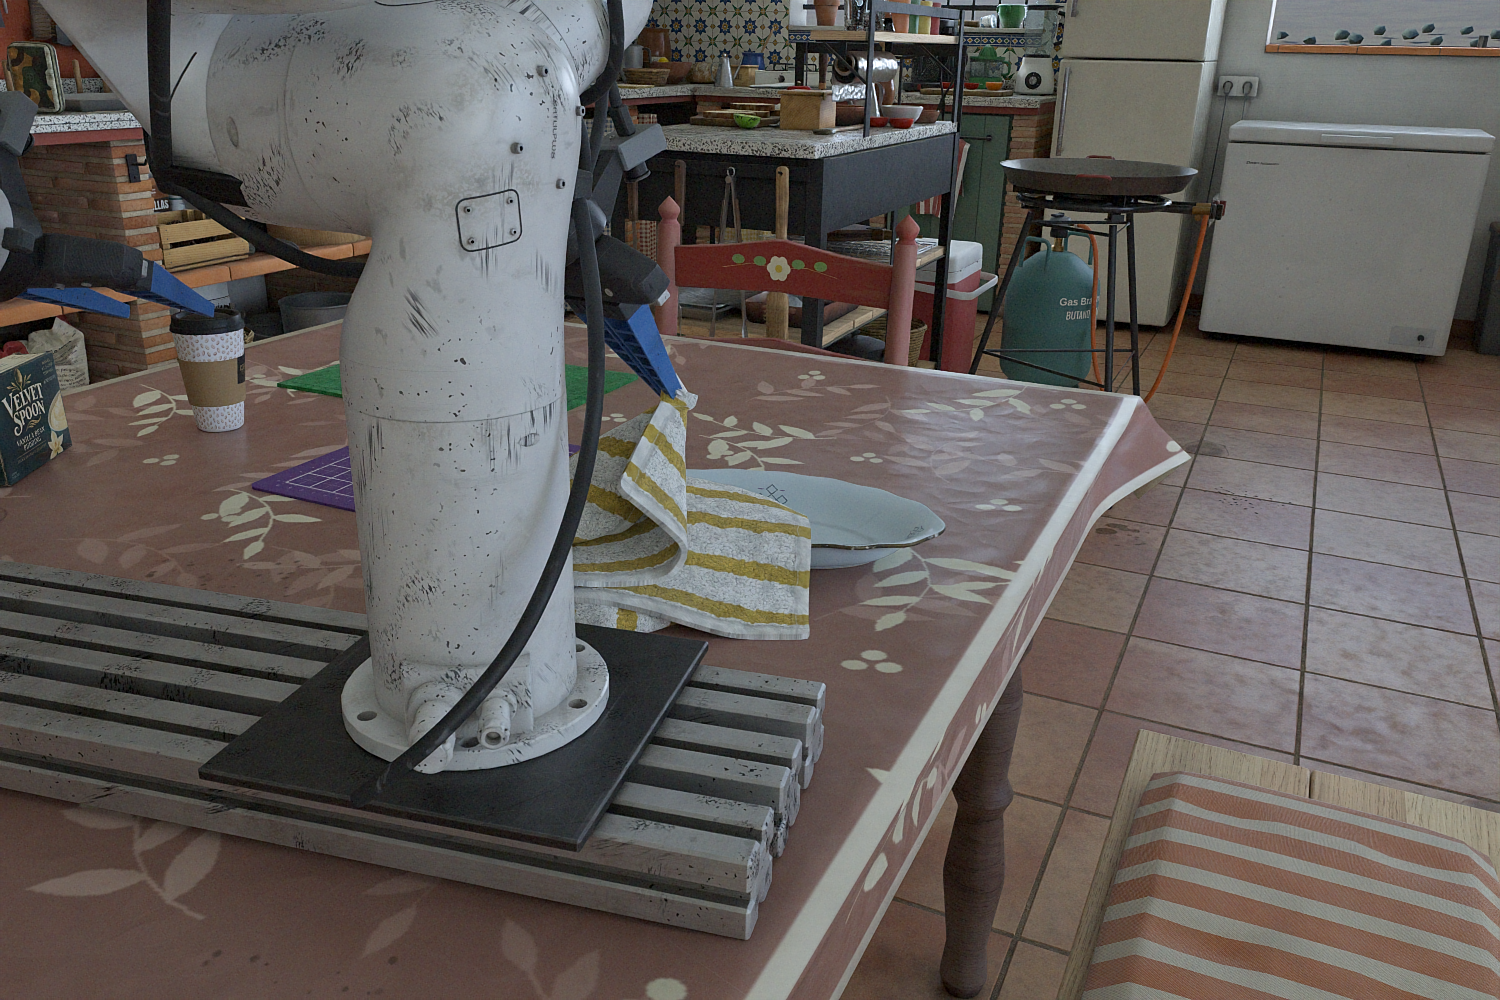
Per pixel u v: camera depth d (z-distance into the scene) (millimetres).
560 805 496
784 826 536
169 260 3207
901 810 585
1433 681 2248
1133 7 4604
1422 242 4442
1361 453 3535
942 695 676
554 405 507
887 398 1270
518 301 472
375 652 535
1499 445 3635
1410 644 2388
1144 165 3253
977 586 817
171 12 426
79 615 675
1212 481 3278
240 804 542
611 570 763
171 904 512
